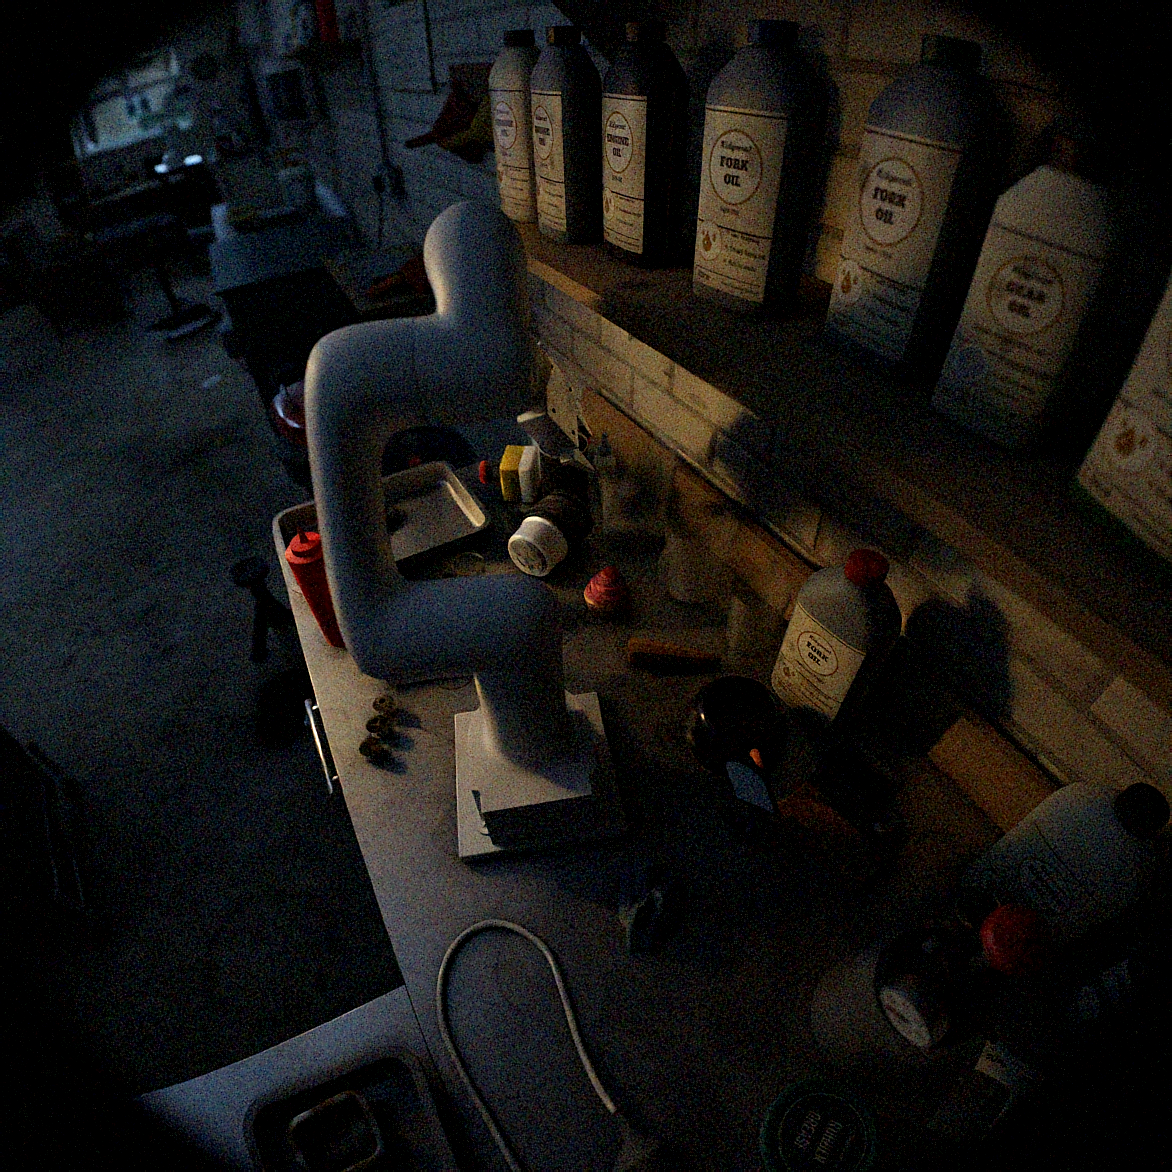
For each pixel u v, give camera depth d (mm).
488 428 1913
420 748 699
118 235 3536
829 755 557
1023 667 560
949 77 319
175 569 2242
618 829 609
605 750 674
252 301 1939
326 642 819
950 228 361
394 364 411
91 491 2659
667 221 604
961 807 625
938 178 347
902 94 346
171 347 3885
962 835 602
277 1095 427
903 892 565
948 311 402
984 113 315
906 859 589
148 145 5267
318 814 1540
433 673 466
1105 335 397
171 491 2625
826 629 614
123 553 2322
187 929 1317
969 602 594
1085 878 413
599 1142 431
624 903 544
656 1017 499
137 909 1343
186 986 1224
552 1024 497
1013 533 315
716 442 886
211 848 1466
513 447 1026
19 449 3009
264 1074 461
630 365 1022
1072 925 434
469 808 629
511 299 421
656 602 858
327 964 1276
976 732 597
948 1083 440
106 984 1205
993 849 517
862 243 419
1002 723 602
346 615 442
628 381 1044
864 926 545
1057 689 534
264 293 1944
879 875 579
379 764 685
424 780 670
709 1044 482
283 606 1892
